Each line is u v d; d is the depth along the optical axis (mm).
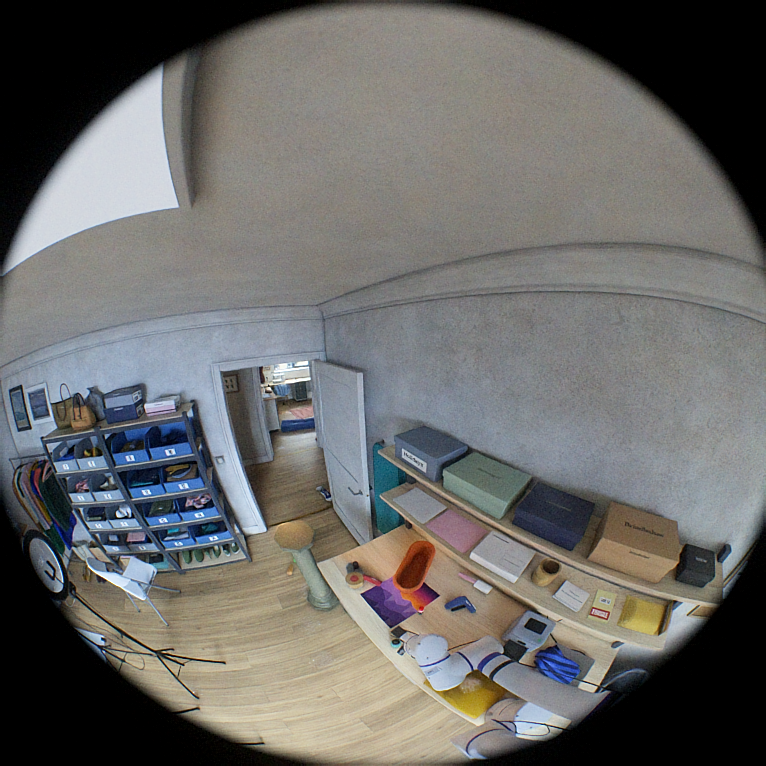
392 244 646
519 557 663
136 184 88
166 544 1129
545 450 721
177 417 1232
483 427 954
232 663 454
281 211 374
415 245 652
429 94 98
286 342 2067
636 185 111
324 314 2156
